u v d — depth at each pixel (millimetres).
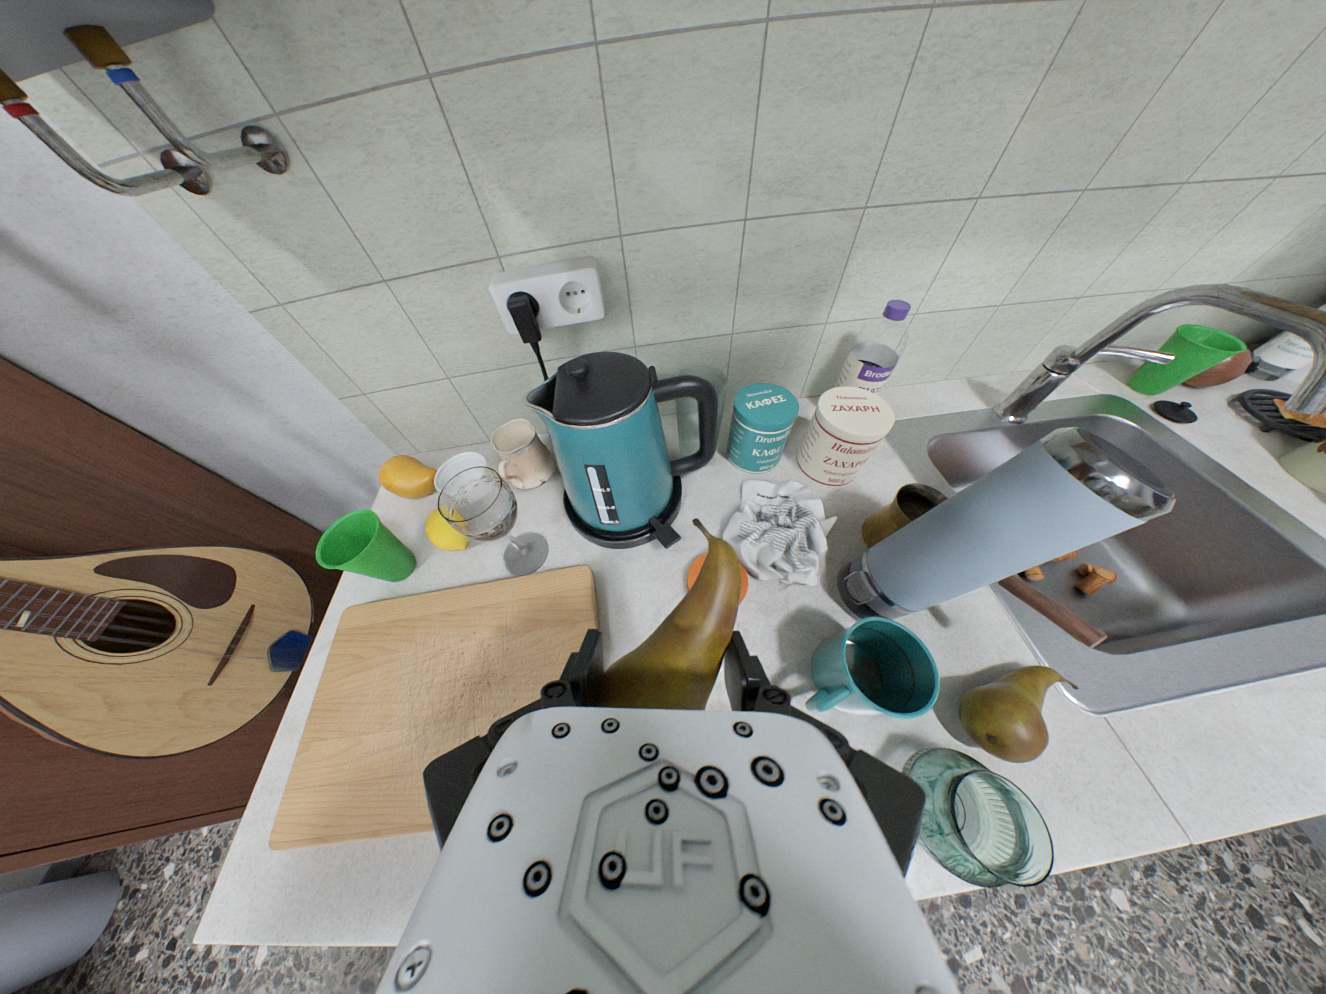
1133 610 468
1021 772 273
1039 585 511
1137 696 290
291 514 749
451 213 333
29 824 343
